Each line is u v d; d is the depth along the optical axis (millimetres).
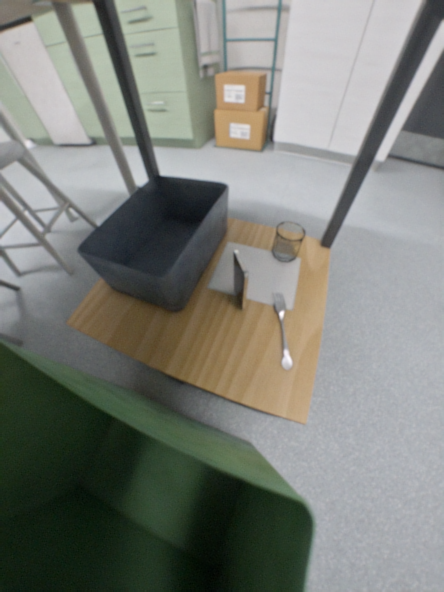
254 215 972
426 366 556
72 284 776
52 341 639
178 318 500
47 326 672
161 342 466
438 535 346
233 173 1225
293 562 124
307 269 573
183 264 418
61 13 319
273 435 486
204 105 1346
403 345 598
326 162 1328
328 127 1121
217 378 420
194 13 883
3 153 516
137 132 510
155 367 434
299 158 1358
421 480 404
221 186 560
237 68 1312
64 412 347
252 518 258
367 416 495
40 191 1265
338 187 1131
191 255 444
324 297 520
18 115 1602
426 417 479
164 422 251
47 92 1344
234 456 210
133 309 516
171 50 956
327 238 589
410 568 323
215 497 413
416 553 334
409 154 1348
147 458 459
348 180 437
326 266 578
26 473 287
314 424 494
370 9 687
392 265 787
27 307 720
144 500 409
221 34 1173
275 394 398
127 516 390
